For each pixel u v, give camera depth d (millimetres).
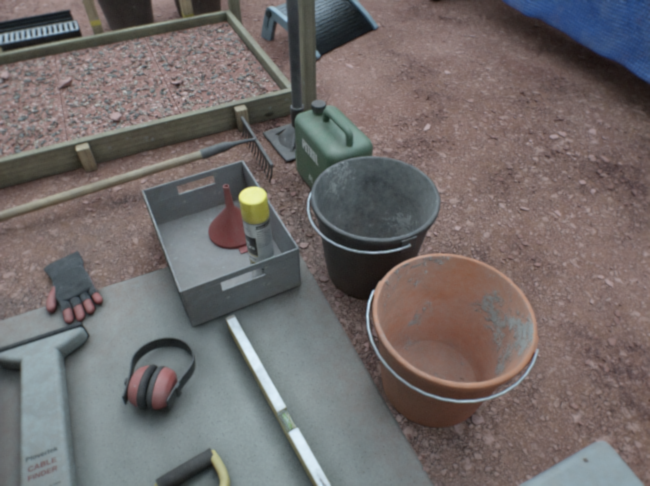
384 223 1357
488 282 996
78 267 1306
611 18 1793
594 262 1338
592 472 279
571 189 1556
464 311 1079
